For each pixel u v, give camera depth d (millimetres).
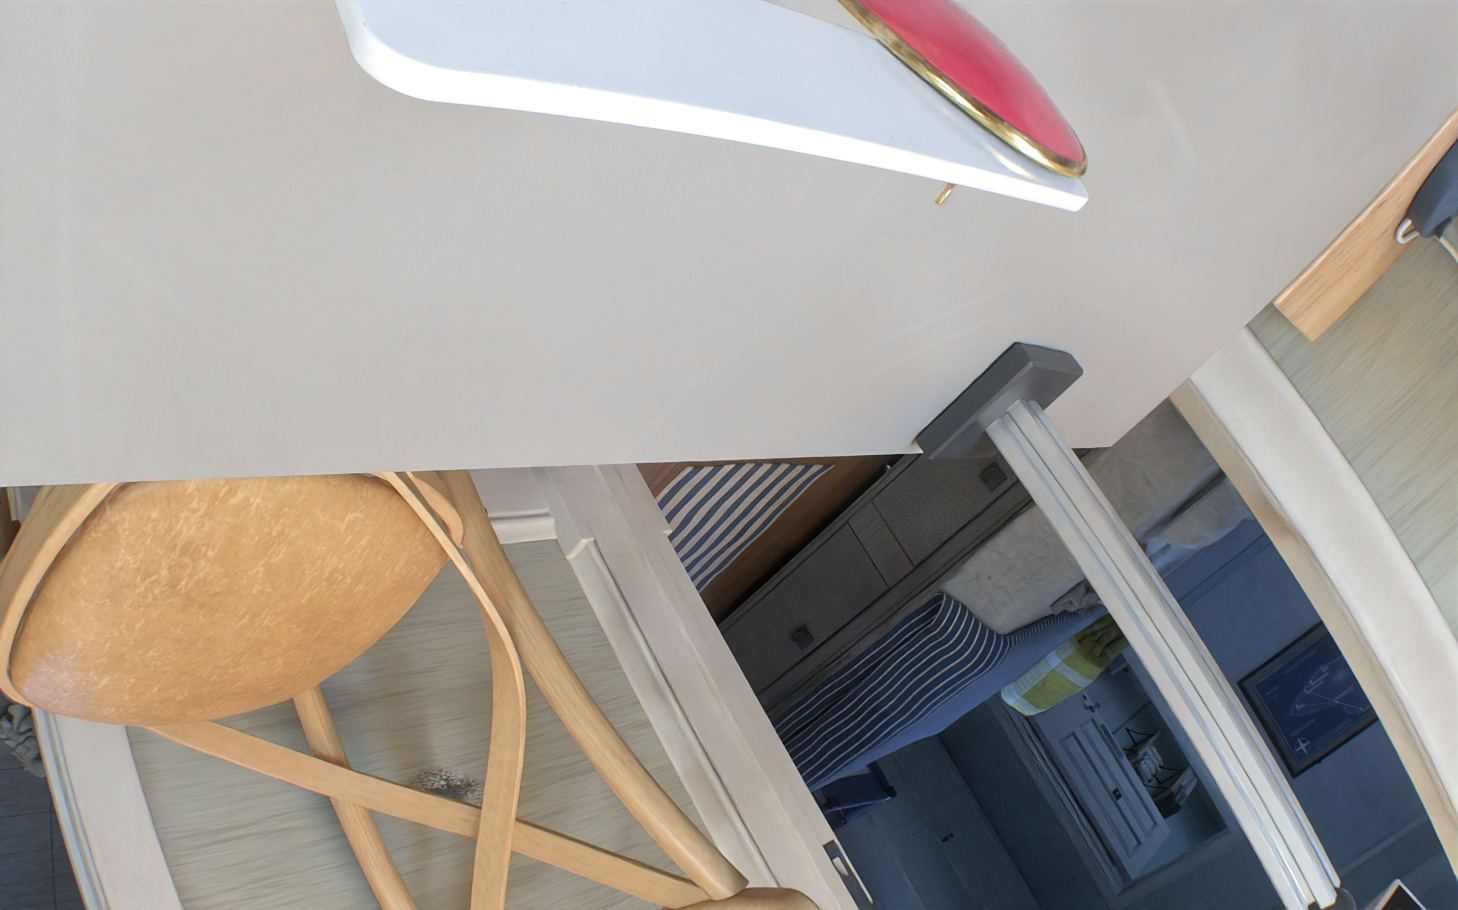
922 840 5082
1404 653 744
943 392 359
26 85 94
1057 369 369
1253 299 495
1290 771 4328
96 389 146
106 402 150
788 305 249
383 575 764
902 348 307
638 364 236
